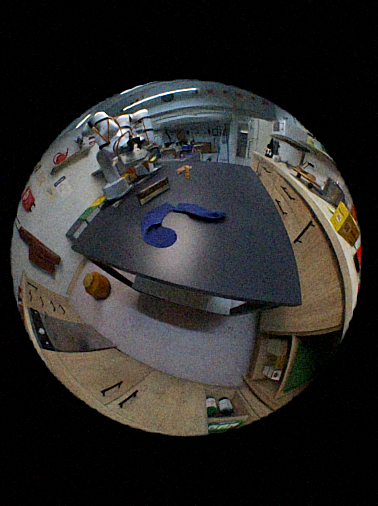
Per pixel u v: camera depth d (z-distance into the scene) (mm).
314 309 237
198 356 716
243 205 368
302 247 393
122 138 256
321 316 184
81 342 429
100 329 865
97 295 914
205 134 4072
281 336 556
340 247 131
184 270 255
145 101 933
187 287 238
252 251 261
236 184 474
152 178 636
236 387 479
